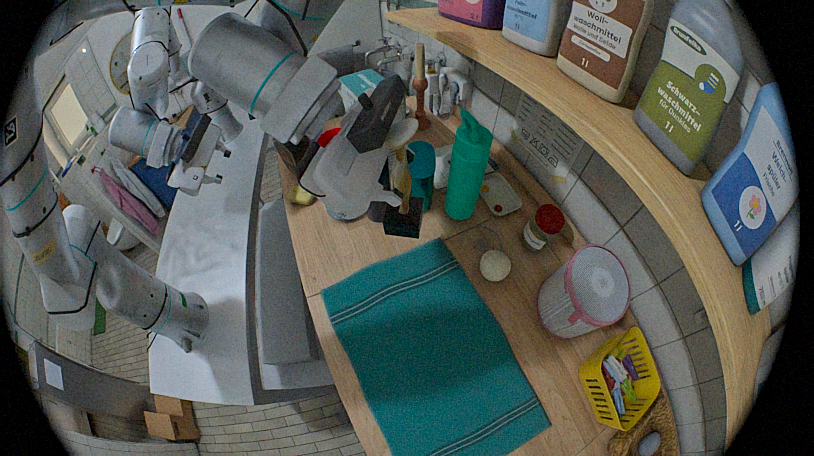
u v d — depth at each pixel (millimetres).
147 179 1393
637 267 364
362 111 259
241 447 862
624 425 228
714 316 76
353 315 493
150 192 1391
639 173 156
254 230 657
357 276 541
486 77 628
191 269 552
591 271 360
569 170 493
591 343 406
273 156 2188
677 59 99
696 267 104
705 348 159
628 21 130
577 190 490
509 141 665
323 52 1041
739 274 72
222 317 479
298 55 239
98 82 745
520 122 587
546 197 583
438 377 414
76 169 891
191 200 702
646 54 198
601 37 174
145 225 1309
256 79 217
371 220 621
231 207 666
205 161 467
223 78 209
